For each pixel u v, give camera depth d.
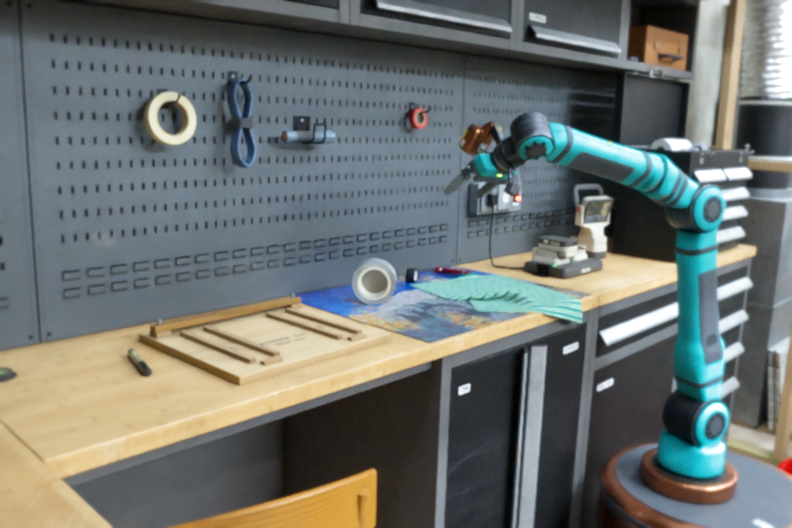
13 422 1.092
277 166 1.829
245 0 1.468
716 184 2.679
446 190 1.676
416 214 2.233
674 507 1.878
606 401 2.223
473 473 1.756
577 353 2.039
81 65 1.441
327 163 1.945
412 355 1.500
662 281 2.353
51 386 1.243
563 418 2.040
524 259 2.562
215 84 1.666
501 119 2.469
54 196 1.444
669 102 2.973
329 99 1.916
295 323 1.588
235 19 1.647
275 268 1.875
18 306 1.426
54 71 1.405
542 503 2.031
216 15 1.588
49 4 1.378
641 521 1.859
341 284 2.051
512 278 2.210
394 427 1.733
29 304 1.441
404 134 2.140
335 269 2.026
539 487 2.004
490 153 1.630
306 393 1.304
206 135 1.670
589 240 2.598
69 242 1.480
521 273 2.318
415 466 1.698
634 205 2.639
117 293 1.573
